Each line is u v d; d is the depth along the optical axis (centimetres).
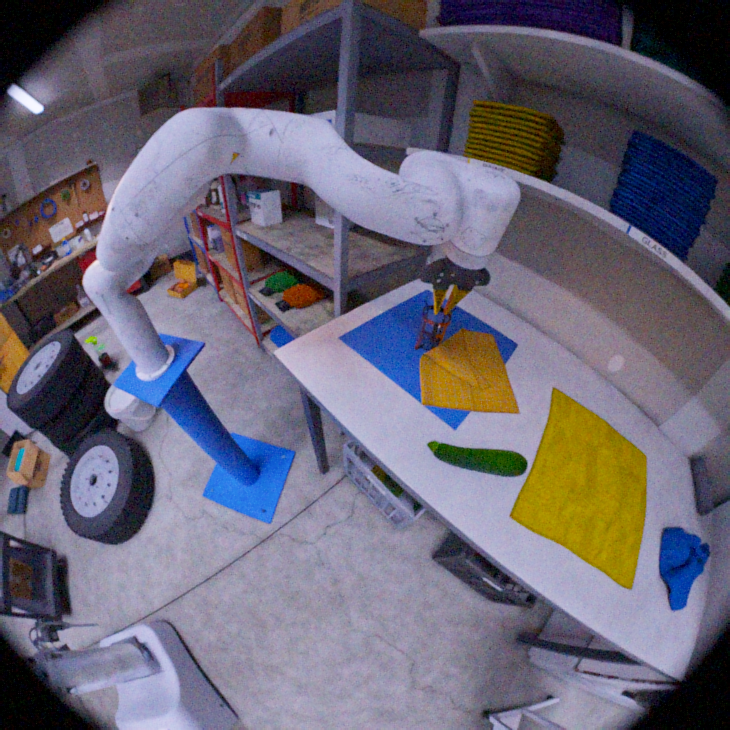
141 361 47.3
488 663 56.8
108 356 157.2
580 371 62.7
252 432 137.3
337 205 23.0
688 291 29.3
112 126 113.0
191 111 12.1
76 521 61.9
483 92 42.0
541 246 60.6
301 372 56.0
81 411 93.8
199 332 192.6
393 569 93.9
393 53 36.6
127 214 17.3
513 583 78.2
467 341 66.1
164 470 113.0
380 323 68.6
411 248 92.4
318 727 35.1
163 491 104.8
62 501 65.2
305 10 23.2
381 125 51.8
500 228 25.5
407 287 84.1
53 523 65.7
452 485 40.6
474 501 38.4
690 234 15.9
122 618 50.0
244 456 102.5
